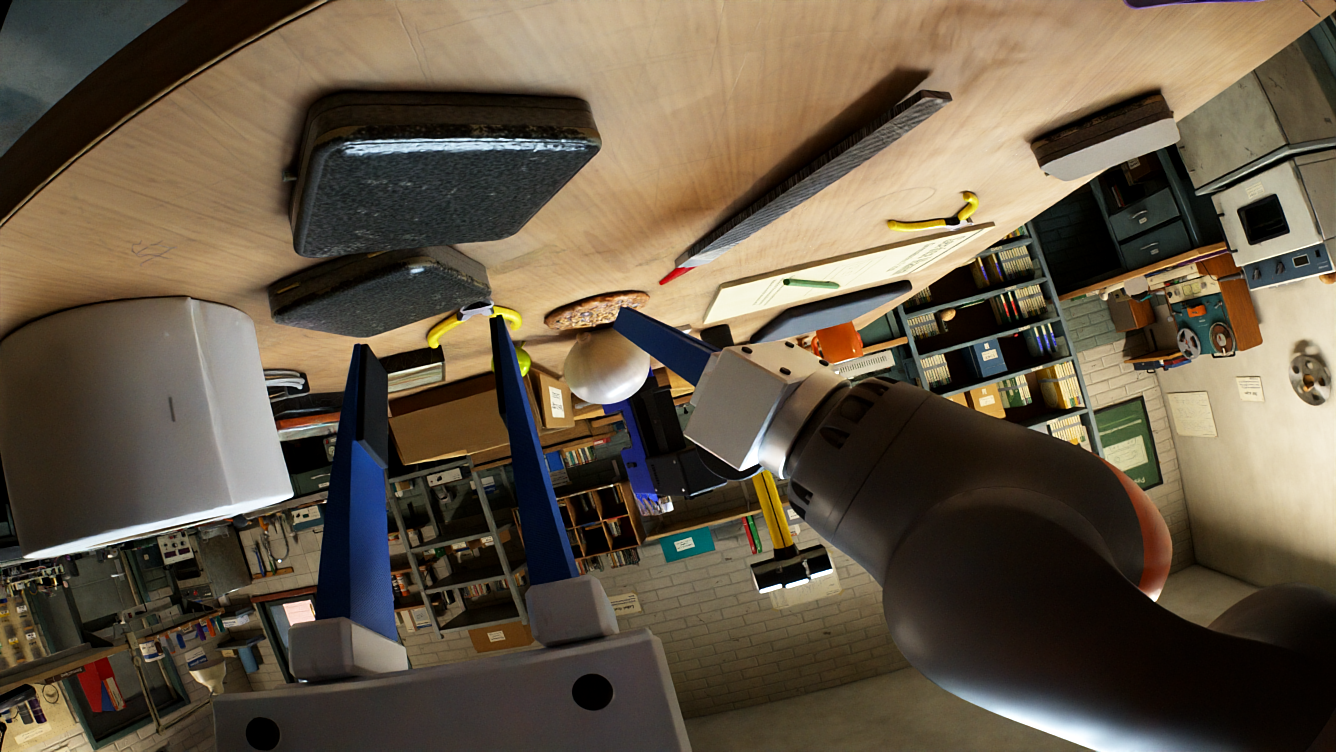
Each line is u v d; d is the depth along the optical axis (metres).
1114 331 3.591
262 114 0.149
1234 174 1.835
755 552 3.517
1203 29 0.221
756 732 3.361
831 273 0.671
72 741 2.308
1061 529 0.224
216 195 0.179
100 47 0.736
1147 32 0.223
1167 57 0.254
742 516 3.495
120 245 0.180
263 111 0.148
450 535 3.767
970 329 3.668
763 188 0.350
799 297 0.794
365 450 0.146
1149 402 3.556
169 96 0.123
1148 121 0.308
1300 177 1.544
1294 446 2.394
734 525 3.778
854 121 0.280
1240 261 1.994
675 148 0.265
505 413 0.148
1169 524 3.514
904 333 3.494
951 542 0.246
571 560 0.135
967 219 0.558
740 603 3.763
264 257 0.241
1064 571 0.218
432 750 0.084
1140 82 0.287
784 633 3.728
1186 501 3.494
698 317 0.780
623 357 0.627
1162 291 3.044
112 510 0.201
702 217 0.376
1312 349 2.147
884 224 0.519
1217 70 0.277
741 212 0.375
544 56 0.170
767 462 0.352
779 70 0.215
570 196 0.287
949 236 0.619
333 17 0.123
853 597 3.702
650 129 0.240
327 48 0.134
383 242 0.226
